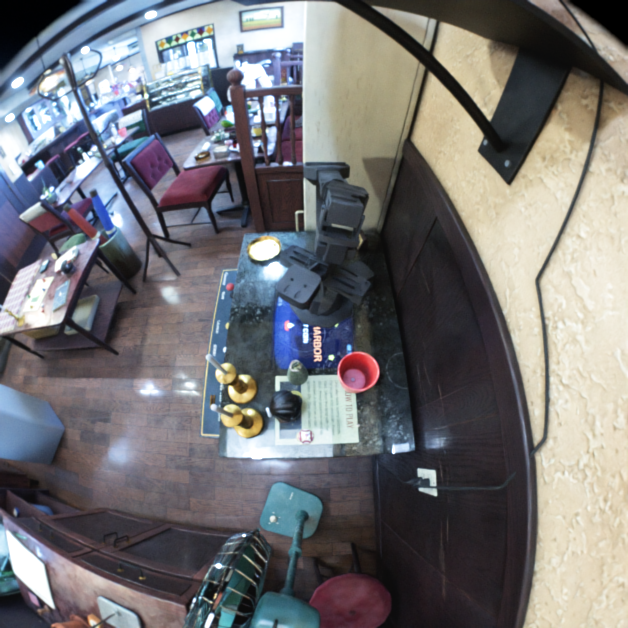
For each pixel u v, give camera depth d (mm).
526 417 293
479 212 375
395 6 106
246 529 1093
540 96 134
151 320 1486
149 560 556
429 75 362
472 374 444
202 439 1247
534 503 248
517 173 254
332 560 1054
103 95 2769
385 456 1035
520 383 311
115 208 1982
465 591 345
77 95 334
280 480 1199
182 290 1576
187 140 2594
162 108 2222
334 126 554
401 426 707
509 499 292
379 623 612
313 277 318
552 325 253
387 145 611
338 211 295
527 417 293
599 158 111
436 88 363
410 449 683
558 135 151
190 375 1369
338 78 404
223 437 672
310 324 793
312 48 314
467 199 402
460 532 424
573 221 186
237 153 1223
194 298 1555
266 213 1549
